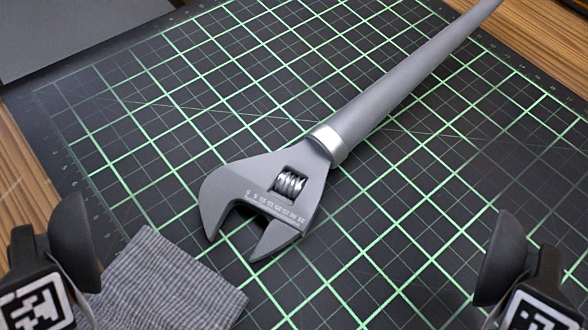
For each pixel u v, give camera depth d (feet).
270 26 0.933
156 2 4.272
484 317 0.623
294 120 0.797
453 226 0.700
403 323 0.612
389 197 0.721
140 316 0.570
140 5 4.233
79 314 0.573
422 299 0.632
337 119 0.704
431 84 0.869
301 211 0.650
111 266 0.608
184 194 0.700
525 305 0.400
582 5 1.010
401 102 0.838
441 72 0.889
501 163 0.774
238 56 0.877
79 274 0.444
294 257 0.654
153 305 0.578
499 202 0.730
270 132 0.779
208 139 0.762
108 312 0.573
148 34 0.895
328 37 0.925
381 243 0.676
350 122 0.701
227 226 0.675
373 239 0.678
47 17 4.058
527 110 0.847
